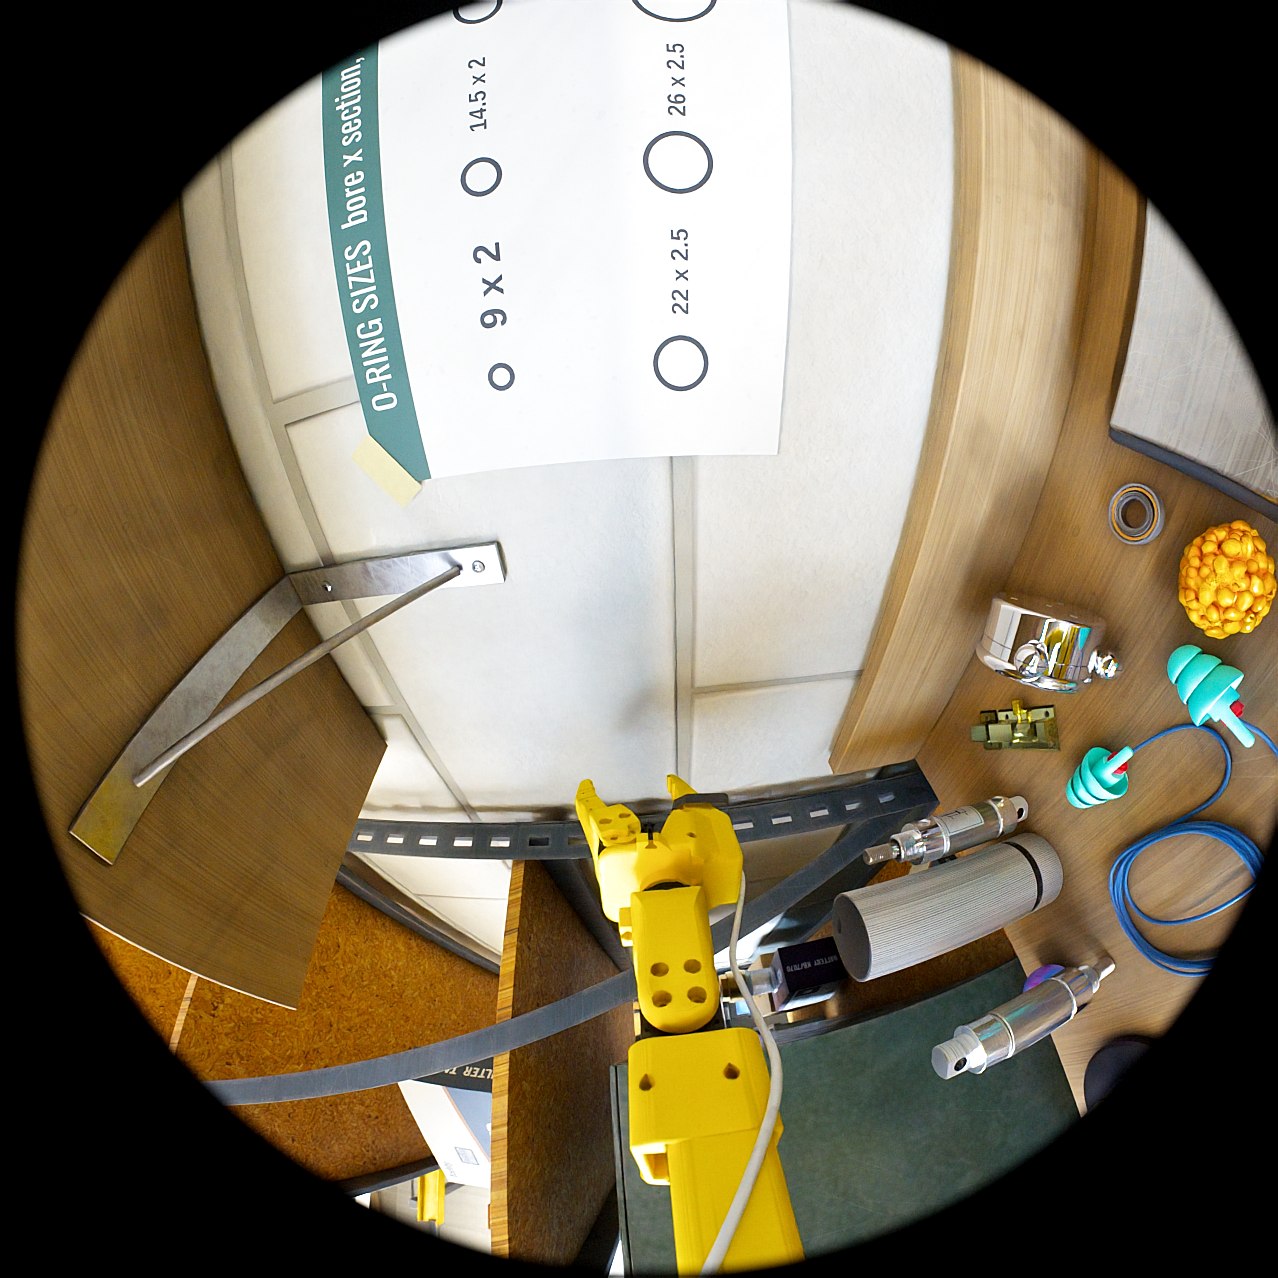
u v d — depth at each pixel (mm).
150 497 107
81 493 72
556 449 189
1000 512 198
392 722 296
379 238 117
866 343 168
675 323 159
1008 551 215
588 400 176
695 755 348
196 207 77
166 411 108
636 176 118
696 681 294
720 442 194
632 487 208
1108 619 156
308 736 215
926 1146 141
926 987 377
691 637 274
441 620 244
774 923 780
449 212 117
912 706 296
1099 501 153
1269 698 67
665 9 67
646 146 110
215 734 143
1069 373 147
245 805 154
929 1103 168
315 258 116
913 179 117
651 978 97
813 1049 223
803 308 159
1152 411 92
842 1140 161
